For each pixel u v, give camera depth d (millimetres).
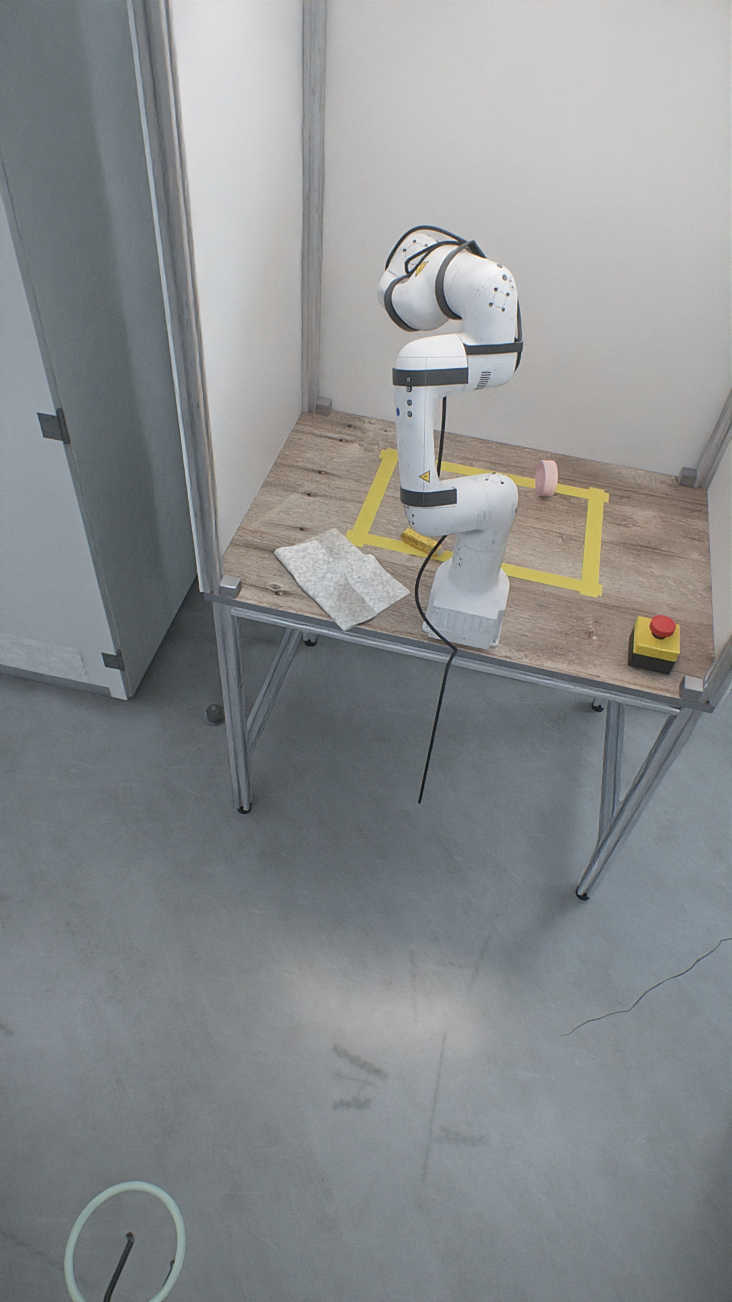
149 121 904
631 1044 1705
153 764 2077
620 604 1483
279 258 1444
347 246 1567
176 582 2324
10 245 1293
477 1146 1567
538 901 1898
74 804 1990
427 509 1196
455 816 2031
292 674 2294
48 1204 1467
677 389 1613
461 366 1135
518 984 1771
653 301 1506
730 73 1244
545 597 1483
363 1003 1726
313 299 1627
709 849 2013
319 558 1506
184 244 996
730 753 2207
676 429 1673
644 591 1509
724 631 1389
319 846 1956
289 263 1505
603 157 1362
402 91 1363
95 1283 1399
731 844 2026
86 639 1993
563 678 1378
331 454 1726
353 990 1742
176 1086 1603
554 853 1981
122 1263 1189
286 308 1547
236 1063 1636
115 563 1897
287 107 1318
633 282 1491
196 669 2286
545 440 1762
